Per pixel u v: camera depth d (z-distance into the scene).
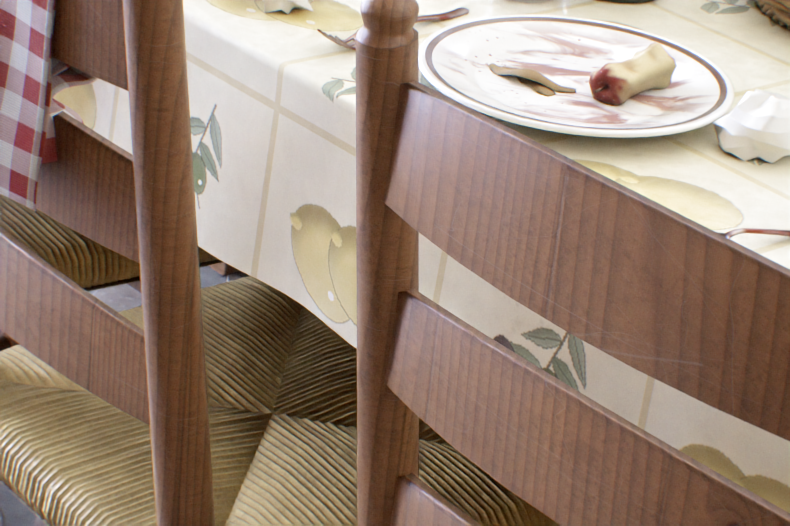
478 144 1.102
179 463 1.392
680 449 1.244
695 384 1.028
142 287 1.344
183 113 1.284
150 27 1.249
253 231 1.504
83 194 1.360
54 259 1.874
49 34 1.309
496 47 1.493
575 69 1.478
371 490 1.283
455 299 1.363
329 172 1.438
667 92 1.457
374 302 1.220
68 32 1.307
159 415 1.379
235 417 1.667
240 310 1.809
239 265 1.519
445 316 1.186
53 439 1.611
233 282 1.859
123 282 1.930
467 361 1.166
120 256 1.910
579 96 1.435
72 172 1.361
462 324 1.177
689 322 1.022
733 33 1.592
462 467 1.629
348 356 1.760
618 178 1.344
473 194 1.112
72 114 1.375
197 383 1.371
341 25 1.528
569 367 1.301
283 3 1.533
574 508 1.123
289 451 1.628
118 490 1.558
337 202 1.436
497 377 1.148
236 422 1.660
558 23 1.528
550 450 1.127
